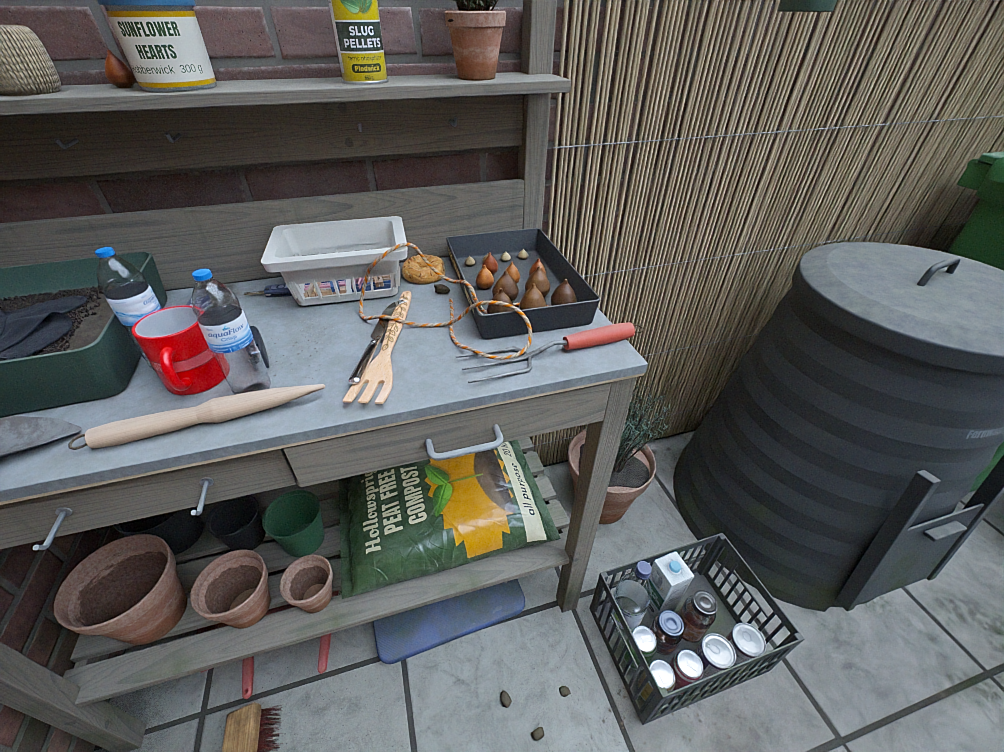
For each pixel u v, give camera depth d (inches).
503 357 26.02
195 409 21.67
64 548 39.69
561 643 45.52
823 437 39.51
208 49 27.05
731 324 54.88
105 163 27.94
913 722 40.54
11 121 25.59
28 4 24.05
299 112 29.17
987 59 42.46
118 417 22.64
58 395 22.65
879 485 38.65
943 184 50.74
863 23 36.73
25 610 34.83
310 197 32.11
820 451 39.94
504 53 31.63
